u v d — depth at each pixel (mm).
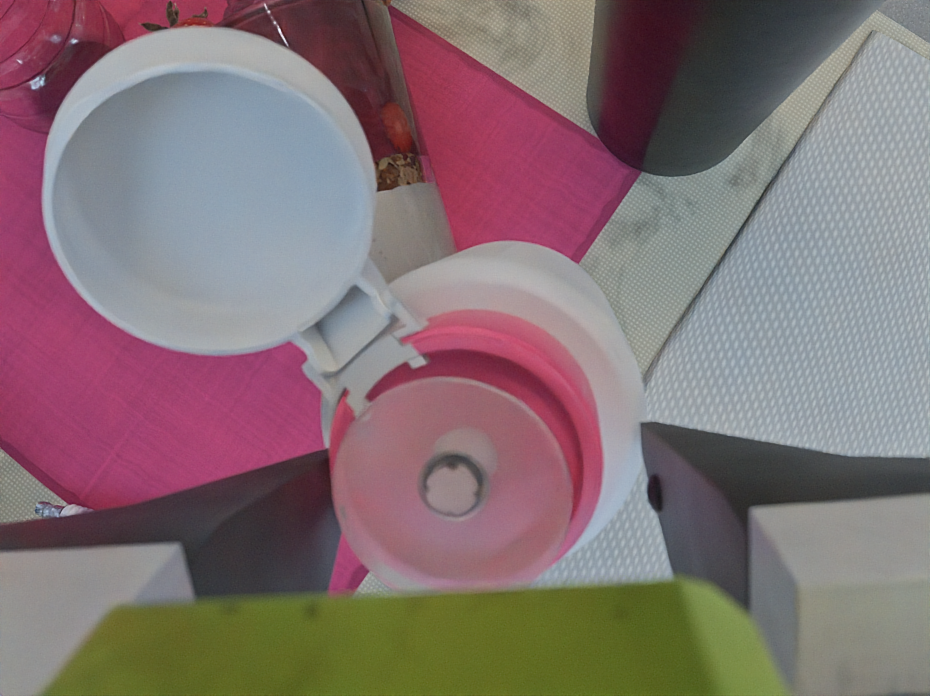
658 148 279
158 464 307
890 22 316
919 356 297
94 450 309
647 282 308
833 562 52
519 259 132
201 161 107
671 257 309
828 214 305
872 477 68
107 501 306
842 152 308
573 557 296
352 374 110
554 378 105
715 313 303
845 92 310
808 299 302
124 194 108
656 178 312
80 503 307
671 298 307
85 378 312
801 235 305
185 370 310
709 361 301
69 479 308
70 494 307
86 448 309
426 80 319
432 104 318
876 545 54
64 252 97
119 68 90
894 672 52
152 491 306
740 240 307
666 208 311
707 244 309
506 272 124
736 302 303
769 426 297
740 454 86
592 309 124
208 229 113
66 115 87
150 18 325
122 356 312
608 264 310
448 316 119
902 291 300
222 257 116
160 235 112
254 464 305
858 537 55
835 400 296
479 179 314
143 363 311
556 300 123
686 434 105
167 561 64
